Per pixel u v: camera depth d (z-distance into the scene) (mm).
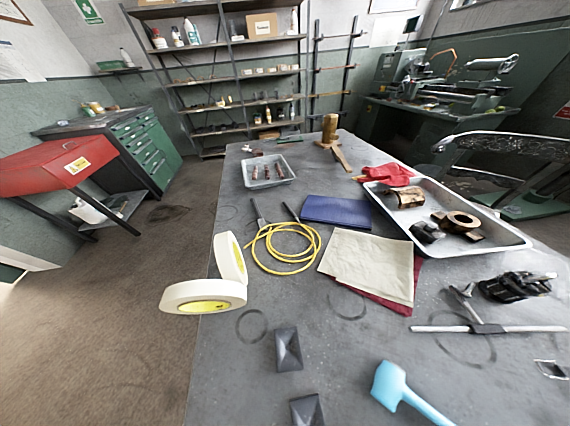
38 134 1467
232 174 741
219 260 275
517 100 1562
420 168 1856
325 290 335
